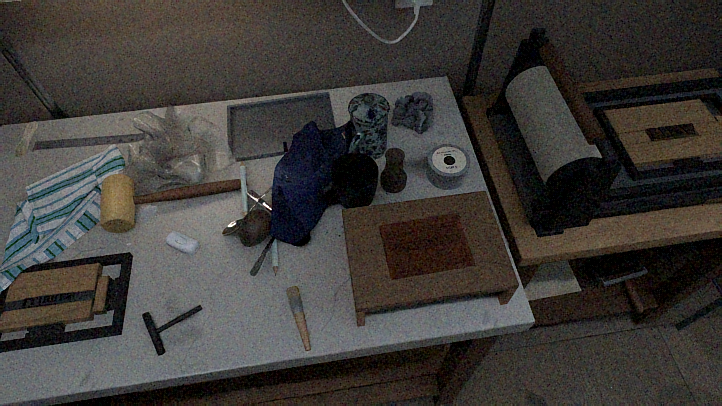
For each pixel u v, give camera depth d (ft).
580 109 2.933
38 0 2.989
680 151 3.555
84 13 3.105
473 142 4.017
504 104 3.807
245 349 2.688
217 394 4.662
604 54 4.119
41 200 3.227
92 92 3.633
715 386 5.230
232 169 3.413
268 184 3.336
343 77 3.888
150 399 4.641
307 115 3.701
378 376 4.747
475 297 2.852
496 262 2.674
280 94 3.936
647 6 3.758
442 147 3.299
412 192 3.288
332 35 3.536
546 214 3.357
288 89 3.905
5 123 3.753
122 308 2.788
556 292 5.141
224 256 3.020
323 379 4.735
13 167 3.438
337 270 2.959
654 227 3.420
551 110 3.223
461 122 3.654
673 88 3.917
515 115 3.506
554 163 3.067
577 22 3.784
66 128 3.649
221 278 2.935
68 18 3.117
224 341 2.714
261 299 2.855
